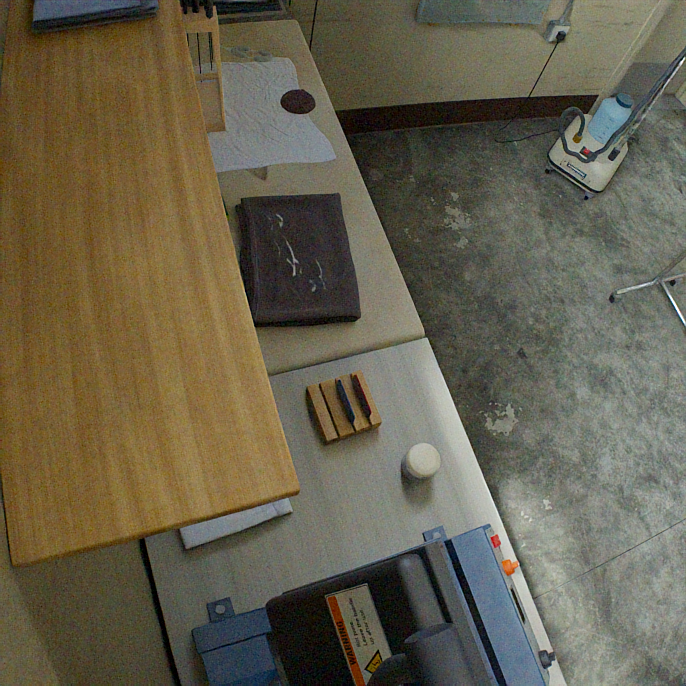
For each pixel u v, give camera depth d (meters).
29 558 0.369
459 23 2.208
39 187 0.522
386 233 2.366
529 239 2.529
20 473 0.396
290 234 1.161
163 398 0.454
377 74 2.321
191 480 0.428
